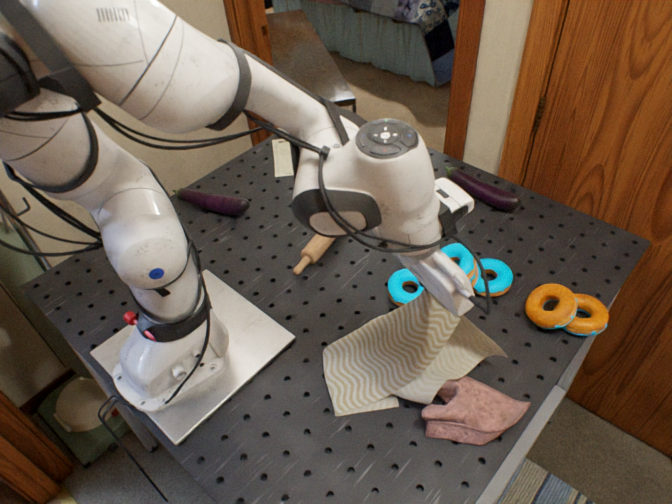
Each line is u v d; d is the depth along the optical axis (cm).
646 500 159.1
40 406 184.9
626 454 169.1
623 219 128.9
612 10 104.0
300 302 110.3
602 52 109.7
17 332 170.7
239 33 183.3
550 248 118.0
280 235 125.2
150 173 79.8
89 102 50.9
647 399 158.7
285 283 114.3
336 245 121.9
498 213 127.1
